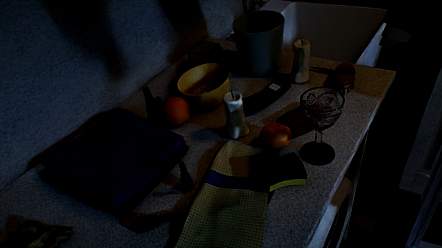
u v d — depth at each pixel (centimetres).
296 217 61.5
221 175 71.2
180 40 113.6
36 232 64.3
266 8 148.7
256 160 73.3
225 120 85.9
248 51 93.4
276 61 96.7
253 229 60.4
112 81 95.0
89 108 91.3
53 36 77.8
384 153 176.6
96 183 68.7
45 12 74.9
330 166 69.5
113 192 66.0
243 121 77.5
